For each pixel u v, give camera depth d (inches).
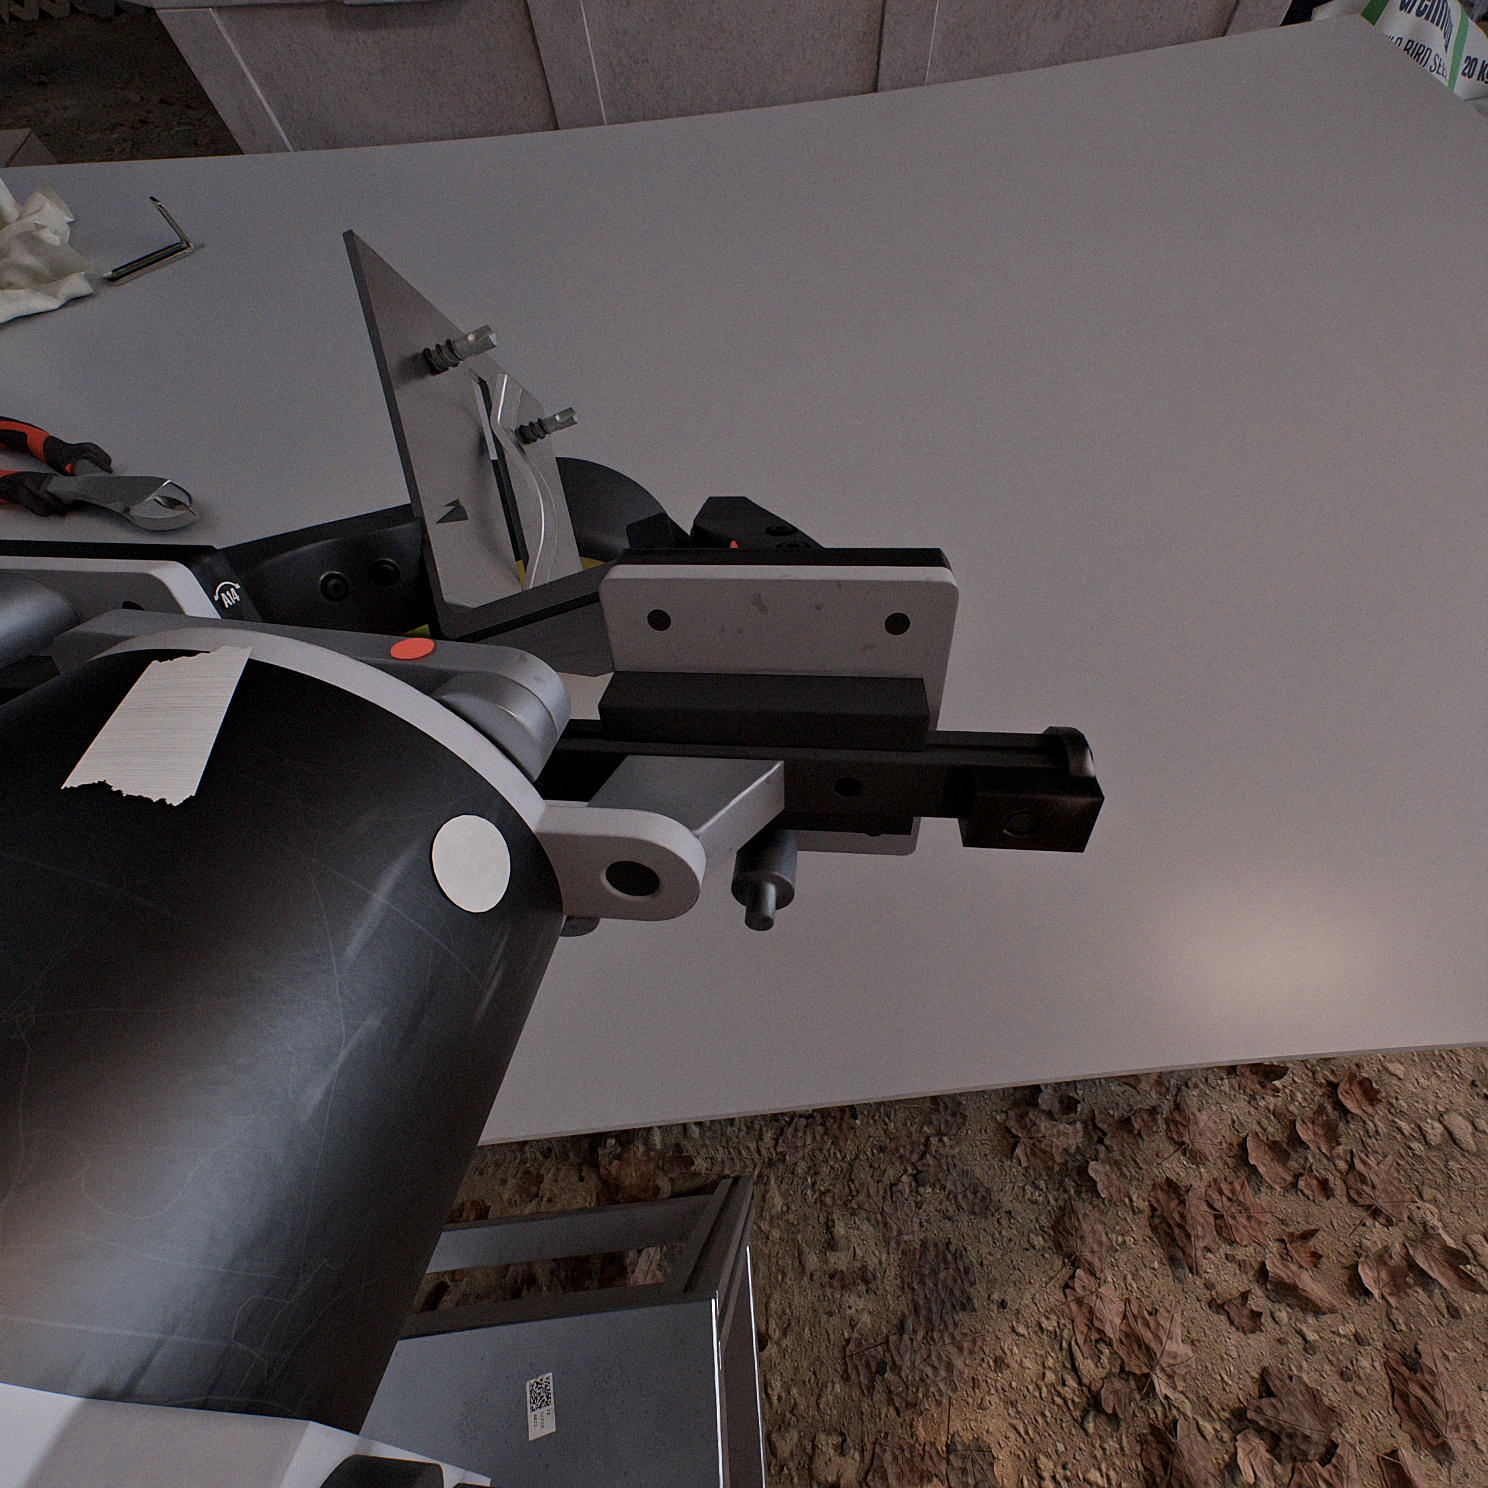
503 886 2.37
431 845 2.15
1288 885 9.51
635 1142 33.74
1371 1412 28.35
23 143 55.59
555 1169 33.39
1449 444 13.12
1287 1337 29.40
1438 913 9.25
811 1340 29.95
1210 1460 27.77
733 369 15.44
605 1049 9.00
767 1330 30.17
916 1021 8.95
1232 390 14.19
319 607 4.96
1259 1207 31.27
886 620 3.02
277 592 4.58
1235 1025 8.74
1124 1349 29.34
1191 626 11.58
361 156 20.91
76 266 17.88
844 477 13.66
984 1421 28.57
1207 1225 30.77
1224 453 13.39
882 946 9.42
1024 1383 29.03
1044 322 15.60
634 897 2.84
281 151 28.37
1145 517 12.75
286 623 4.65
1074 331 15.39
